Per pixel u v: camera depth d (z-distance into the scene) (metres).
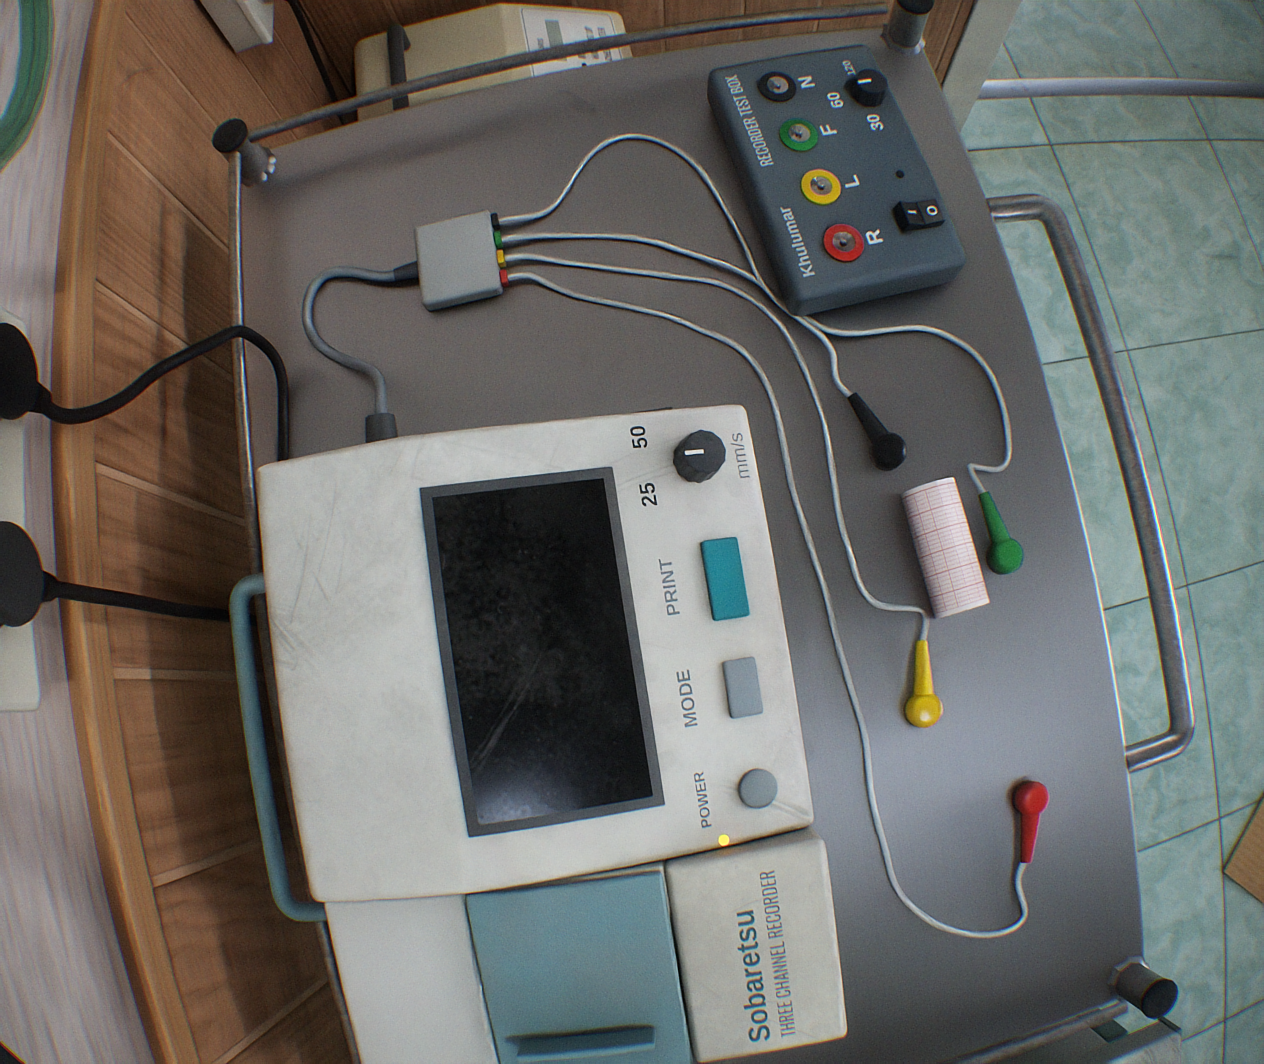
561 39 0.886
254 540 0.439
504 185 0.498
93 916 0.318
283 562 0.392
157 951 0.342
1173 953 1.185
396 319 0.490
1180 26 1.442
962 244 0.476
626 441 0.418
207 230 0.566
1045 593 0.444
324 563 0.391
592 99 0.504
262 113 0.693
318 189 0.507
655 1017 0.361
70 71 0.394
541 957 0.368
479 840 0.371
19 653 0.279
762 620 0.415
